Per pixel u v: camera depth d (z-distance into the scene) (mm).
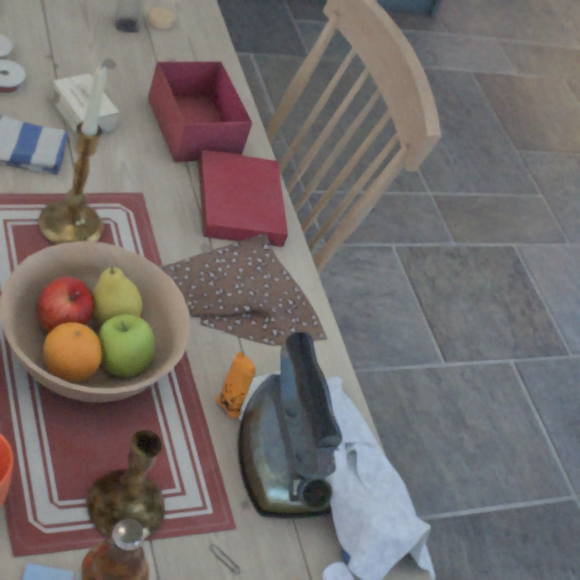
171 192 1616
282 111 2037
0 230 1457
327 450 1217
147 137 1684
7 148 1549
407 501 1364
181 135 1622
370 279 2736
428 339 2655
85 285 1332
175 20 1924
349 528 1242
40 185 1542
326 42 1936
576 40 3974
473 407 2548
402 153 1703
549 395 2654
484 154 3268
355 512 1222
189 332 1328
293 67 3266
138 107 1727
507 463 2463
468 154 3241
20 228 1471
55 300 1299
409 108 1722
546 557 2315
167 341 1360
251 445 1298
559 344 2793
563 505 2429
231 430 1356
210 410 1367
